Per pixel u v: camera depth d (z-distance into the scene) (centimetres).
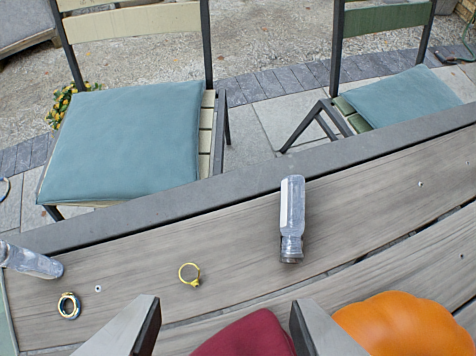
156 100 63.0
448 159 27.8
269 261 23.1
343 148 28.5
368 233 24.0
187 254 23.5
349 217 24.8
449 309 20.0
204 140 64.0
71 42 62.2
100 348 7.1
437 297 20.7
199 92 67.2
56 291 21.6
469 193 25.6
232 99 130.5
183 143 58.2
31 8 135.6
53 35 153.0
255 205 25.7
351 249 23.4
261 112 126.3
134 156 55.2
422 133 29.6
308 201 25.7
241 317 21.0
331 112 69.6
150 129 58.4
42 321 20.2
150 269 22.9
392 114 61.0
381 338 12.9
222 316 21.0
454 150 28.4
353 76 139.0
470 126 30.3
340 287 21.8
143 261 23.2
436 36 166.0
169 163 55.5
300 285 89.9
